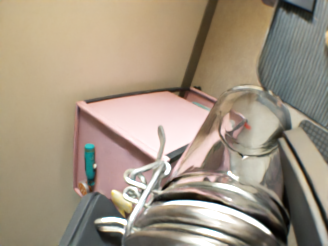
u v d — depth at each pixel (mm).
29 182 740
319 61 243
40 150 715
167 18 812
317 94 267
